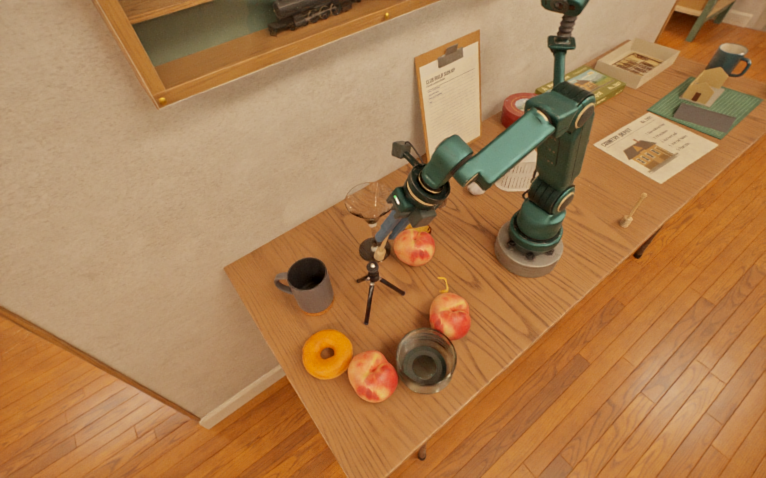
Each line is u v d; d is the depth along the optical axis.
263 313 0.849
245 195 0.864
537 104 0.523
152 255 0.808
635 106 1.257
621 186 1.032
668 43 3.016
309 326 0.823
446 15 0.901
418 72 0.944
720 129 1.148
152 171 0.697
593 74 1.330
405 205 0.577
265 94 0.742
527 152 0.508
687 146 1.117
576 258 0.893
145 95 0.614
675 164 1.072
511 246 0.861
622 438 1.312
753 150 2.183
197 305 0.986
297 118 0.823
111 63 0.561
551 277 0.865
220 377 1.261
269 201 0.920
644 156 1.101
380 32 0.817
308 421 1.405
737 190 1.999
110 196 0.678
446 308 0.750
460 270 0.891
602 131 1.185
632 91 1.313
